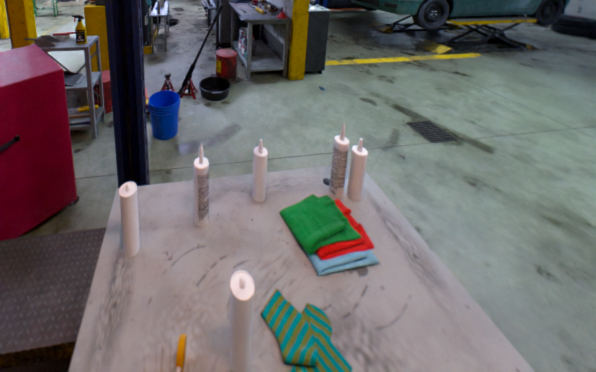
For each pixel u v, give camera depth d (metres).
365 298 0.690
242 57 4.116
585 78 3.845
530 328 1.285
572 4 6.208
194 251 0.796
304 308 0.660
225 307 0.671
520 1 4.821
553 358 1.191
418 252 0.797
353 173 0.950
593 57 4.619
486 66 4.229
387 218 0.898
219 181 1.038
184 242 0.820
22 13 2.508
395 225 0.875
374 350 0.601
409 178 2.131
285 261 0.772
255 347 0.604
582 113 3.007
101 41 3.376
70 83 2.515
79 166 2.230
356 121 2.842
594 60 4.490
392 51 4.841
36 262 1.396
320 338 0.614
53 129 1.690
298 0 3.519
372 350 0.601
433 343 0.612
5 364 1.092
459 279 1.476
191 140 2.543
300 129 2.709
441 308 0.672
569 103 3.205
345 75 3.894
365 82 3.689
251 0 4.909
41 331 1.144
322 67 3.903
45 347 1.102
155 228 0.861
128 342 0.611
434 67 4.181
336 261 0.754
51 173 1.717
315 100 3.237
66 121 1.744
